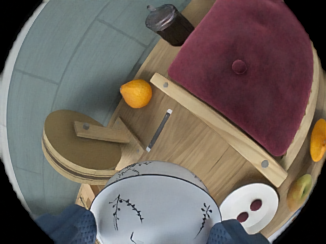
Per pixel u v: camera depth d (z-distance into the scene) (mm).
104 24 331
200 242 55
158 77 339
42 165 420
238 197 222
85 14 276
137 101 372
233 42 223
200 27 275
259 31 188
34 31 189
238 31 214
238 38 215
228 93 222
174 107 360
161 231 54
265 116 179
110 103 498
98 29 331
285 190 167
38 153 389
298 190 109
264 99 182
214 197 257
